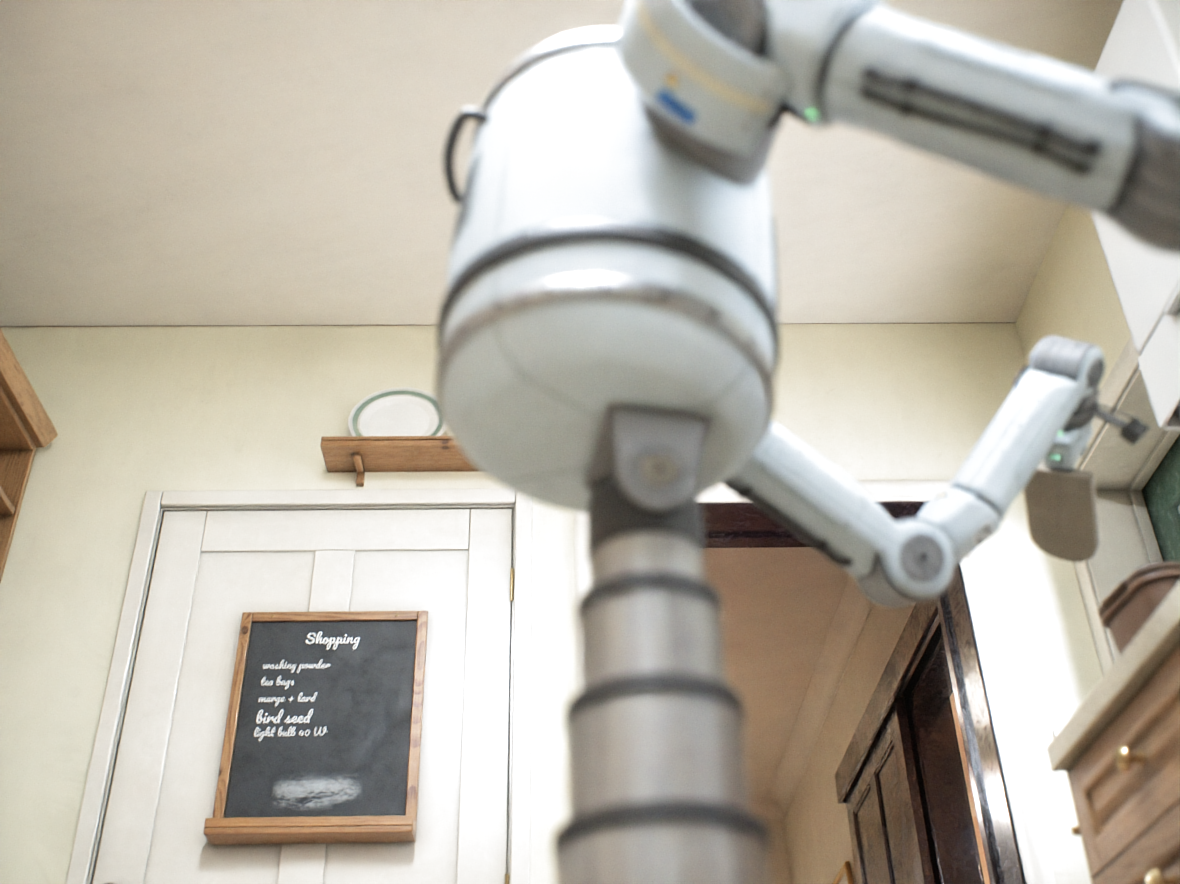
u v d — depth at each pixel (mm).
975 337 3727
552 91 1250
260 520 3349
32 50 2918
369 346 3673
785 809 6885
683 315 1096
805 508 1544
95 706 3051
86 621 3175
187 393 3570
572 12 2861
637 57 1138
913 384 3628
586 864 922
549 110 1232
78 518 3339
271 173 3233
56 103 3041
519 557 3277
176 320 3683
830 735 5769
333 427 3513
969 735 3202
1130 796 1711
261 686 3079
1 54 2925
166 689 3082
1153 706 1628
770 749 6400
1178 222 959
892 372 3651
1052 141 992
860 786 4945
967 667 3228
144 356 3640
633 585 1046
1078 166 985
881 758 4624
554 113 1226
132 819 2905
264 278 3547
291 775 2957
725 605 5153
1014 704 3073
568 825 951
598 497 1127
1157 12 2220
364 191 3289
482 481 3423
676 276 1112
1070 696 3104
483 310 1127
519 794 2931
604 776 960
